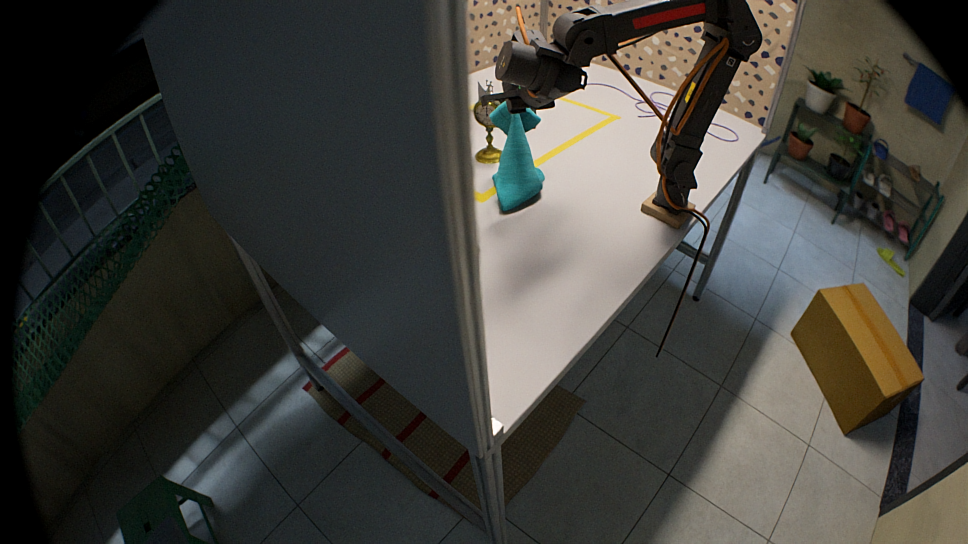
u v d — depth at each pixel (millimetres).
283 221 454
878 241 2087
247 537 1145
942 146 1534
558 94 558
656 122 1042
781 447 1354
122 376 1220
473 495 1266
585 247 739
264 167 388
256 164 400
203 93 382
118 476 1193
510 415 562
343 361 1518
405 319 388
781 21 812
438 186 230
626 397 1464
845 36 1565
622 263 719
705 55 545
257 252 663
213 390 1437
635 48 1176
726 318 1669
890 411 1377
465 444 527
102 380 1137
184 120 520
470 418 449
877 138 1865
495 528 894
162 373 1397
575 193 828
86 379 1065
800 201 2221
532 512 1246
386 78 192
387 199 273
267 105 294
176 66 394
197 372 1480
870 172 1986
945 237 1506
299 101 259
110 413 1215
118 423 1266
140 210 1078
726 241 1941
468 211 260
